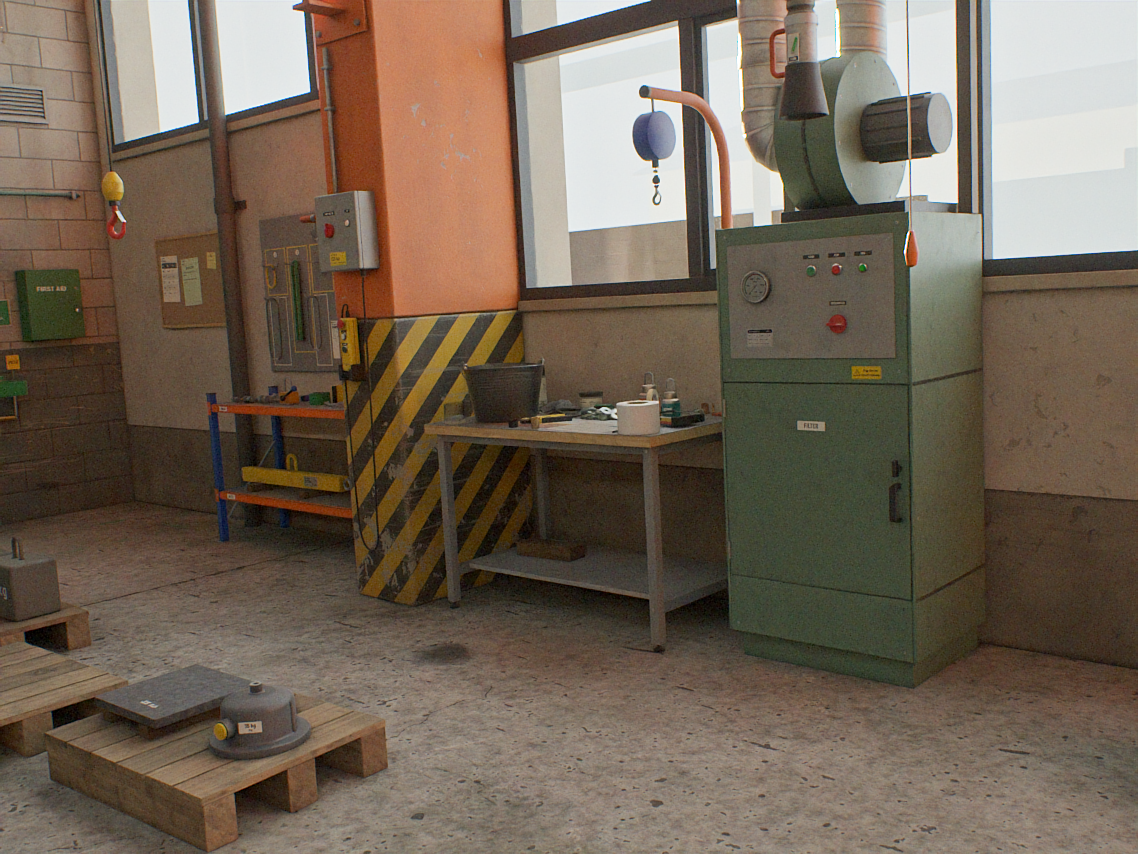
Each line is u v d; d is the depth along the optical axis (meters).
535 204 5.326
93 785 3.079
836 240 3.521
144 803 2.913
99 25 7.595
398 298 4.729
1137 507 3.587
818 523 3.695
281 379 6.684
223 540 6.473
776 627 3.856
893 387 3.459
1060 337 3.679
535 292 5.200
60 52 7.584
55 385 7.648
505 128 5.156
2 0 7.295
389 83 4.649
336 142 4.821
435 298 4.882
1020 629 3.890
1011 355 3.793
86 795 3.112
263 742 2.983
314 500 5.950
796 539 3.759
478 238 5.057
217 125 6.599
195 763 2.942
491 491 5.182
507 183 5.179
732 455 3.889
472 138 5.006
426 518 4.894
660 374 4.794
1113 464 3.619
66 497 7.734
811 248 3.582
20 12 7.381
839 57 3.648
